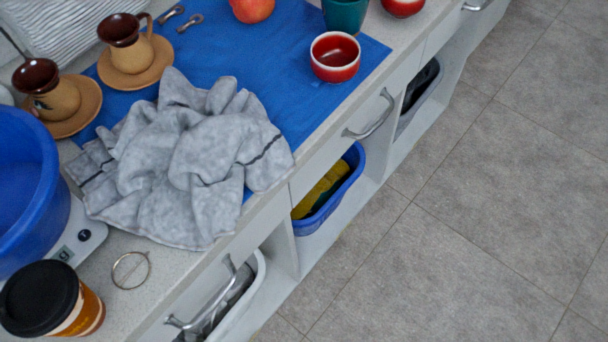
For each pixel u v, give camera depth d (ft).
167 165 2.139
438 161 5.555
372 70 2.433
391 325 4.621
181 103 2.158
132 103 2.352
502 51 6.424
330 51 2.431
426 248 5.016
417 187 5.386
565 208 5.222
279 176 2.111
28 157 2.072
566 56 6.361
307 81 2.401
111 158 2.133
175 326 2.193
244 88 2.387
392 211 5.240
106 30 2.253
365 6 2.340
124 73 2.427
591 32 6.583
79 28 2.384
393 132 4.106
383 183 5.419
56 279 1.517
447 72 5.127
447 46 4.843
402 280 4.846
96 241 1.914
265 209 2.435
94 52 2.538
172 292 1.892
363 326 4.621
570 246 4.997
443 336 4.559
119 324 1.809
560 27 6.640
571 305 4.686
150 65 2.401
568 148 5.618
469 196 5.317
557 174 5.441
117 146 2.039
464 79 6.182
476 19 4.345
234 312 3.562
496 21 5.902
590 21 6.692
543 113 5.885
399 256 4.976
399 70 2.929
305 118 2.285
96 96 2.335
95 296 1.745
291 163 2.121
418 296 4.760
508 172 5.465
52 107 2.157
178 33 2.588
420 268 4.906
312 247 4.706
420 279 4.848
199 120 2.141
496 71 6.244
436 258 4.958
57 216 1.843
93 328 1.757
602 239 5.031
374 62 2.461
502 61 6.332
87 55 2.528
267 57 2.491
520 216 5.183
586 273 4.850
